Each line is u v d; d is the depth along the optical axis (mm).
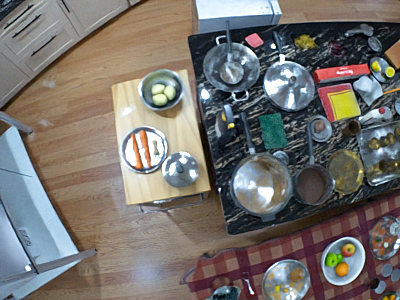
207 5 1429
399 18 2453
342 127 1230
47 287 1904
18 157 1890
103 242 1996
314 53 1308
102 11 2122
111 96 2229
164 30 2355
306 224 2026
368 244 1271
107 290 1918
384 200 1312
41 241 1765
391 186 1172
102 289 1919
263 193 1165
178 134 1262
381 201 1312
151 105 1260
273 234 2013
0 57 1685
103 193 2072
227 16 1414
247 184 1173
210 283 1245
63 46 2138
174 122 1273
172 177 1131
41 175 2096
